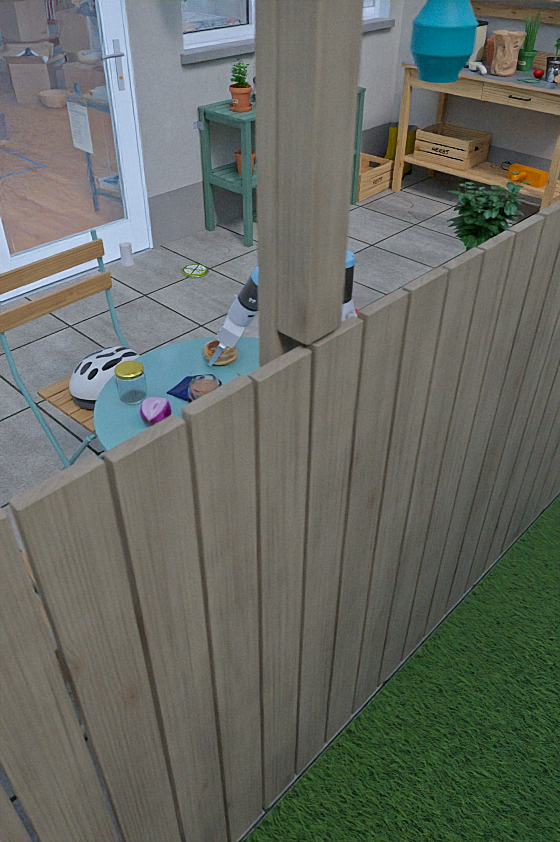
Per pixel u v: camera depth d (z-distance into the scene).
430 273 1.037
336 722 1.651
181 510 0.817
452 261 1.074
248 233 3.994
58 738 0.837
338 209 0.784
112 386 1.665
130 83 3.475
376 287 3.653
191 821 1.260
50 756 0.842
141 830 1.122
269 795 1.523
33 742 0.804
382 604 1.515
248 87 3.724
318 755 1.676
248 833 1.536
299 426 0.929
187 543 0.856
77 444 2.604
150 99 3.590
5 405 2.797
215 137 4.011
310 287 0.810
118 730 0.932
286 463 0.947
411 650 1.866
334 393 0.959
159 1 3.388
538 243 1.269
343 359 0.936
